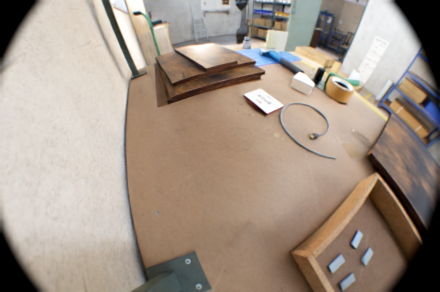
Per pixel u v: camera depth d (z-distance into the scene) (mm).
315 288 100
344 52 2959
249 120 307
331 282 106
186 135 292
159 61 491
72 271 59
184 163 251
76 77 162
